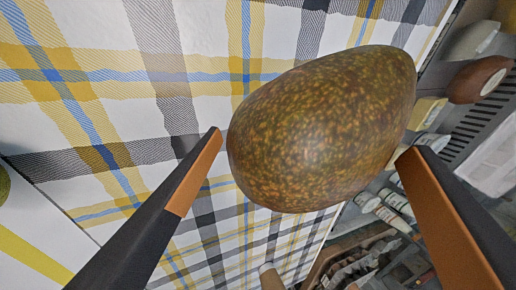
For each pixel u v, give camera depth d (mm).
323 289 793
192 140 154
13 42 89
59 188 135
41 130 112
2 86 96
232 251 301
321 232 424
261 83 150
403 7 164
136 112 126
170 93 127
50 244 159
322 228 411
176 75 122
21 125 107
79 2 90
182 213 57
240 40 126
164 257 233
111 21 97
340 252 728
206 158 68
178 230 214
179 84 126
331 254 714
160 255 51
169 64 117
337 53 56
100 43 100
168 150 151
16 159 116
